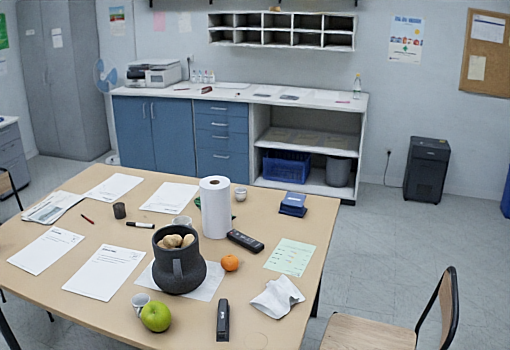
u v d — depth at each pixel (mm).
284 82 3609
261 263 1426
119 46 3977
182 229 1316
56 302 1190
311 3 3221
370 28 3158
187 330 1119
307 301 1239
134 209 1781
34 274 1307
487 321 2025
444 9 2884
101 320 1135
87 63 3912
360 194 3537
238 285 1313
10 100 3934
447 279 1276
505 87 2958
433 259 2619
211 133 3394
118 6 3774
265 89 3451
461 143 3309
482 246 2731
